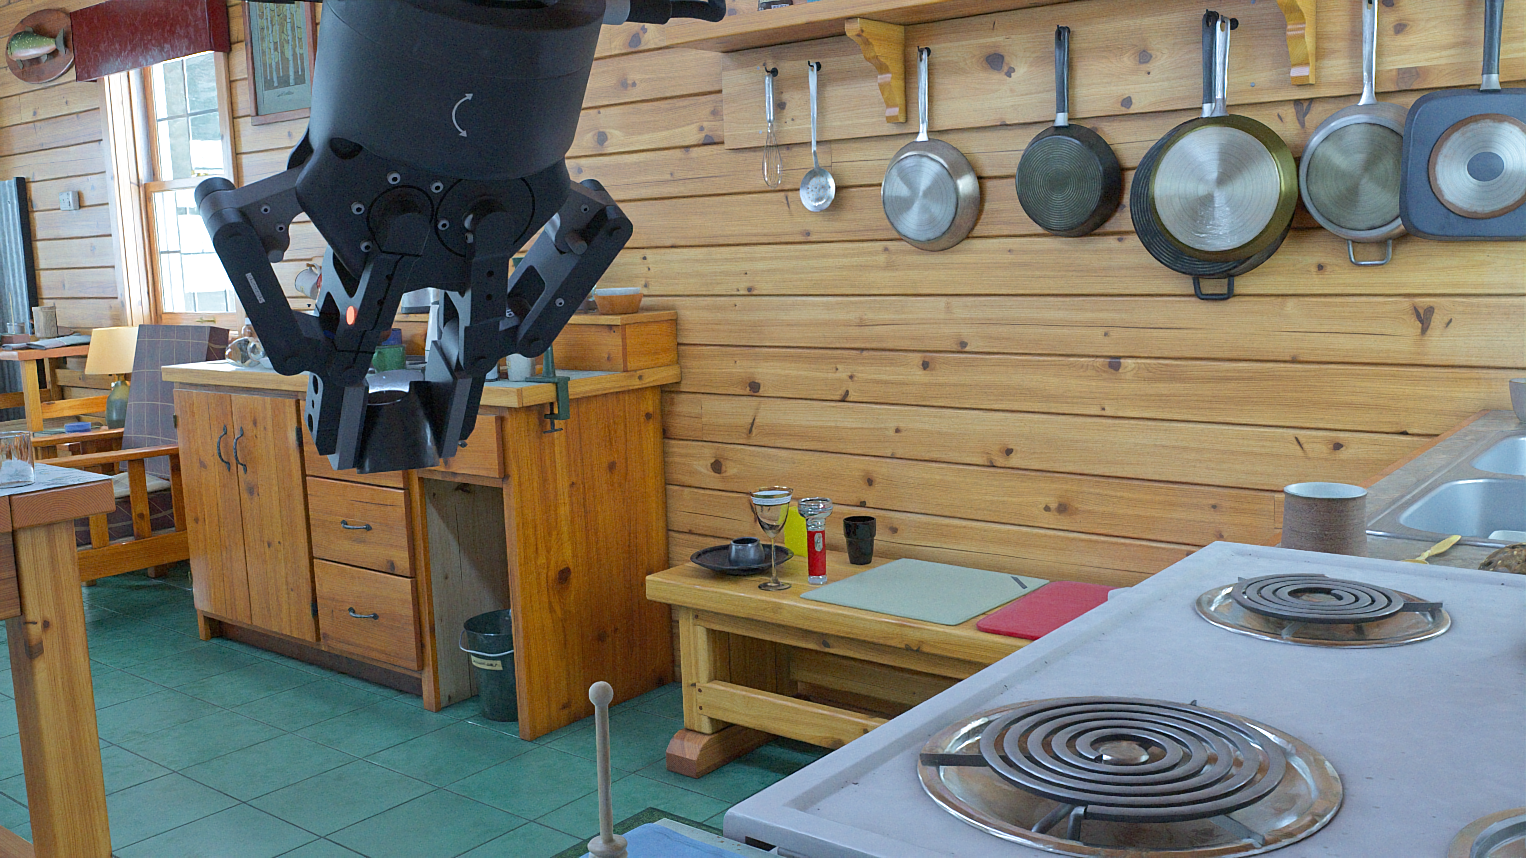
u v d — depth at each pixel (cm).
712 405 356.0
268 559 398.9
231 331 513.5
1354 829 70.7
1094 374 286.7
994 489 305.8
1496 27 225.4
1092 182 274.7
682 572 316.6
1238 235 250.7
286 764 326.3
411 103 34.9
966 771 83.7
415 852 276.1
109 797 309.4
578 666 348.3
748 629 299.9
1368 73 240.9
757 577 309.8
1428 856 67.4
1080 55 277.1
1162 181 256.3
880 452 324.2
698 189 349.3
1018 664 98.1
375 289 39.6
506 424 325.6
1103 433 287.2
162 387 487.9
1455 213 231.8
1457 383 242.3
